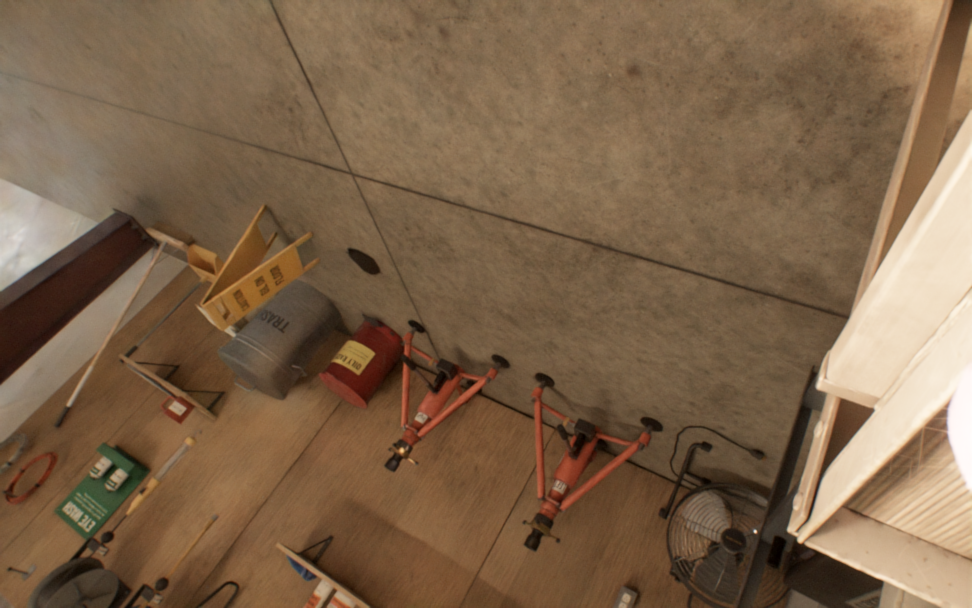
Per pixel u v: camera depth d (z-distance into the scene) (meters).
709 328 1.678
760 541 1.361
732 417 1.996
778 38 0.971
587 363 2.243
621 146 1.325
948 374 0.198
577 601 2.470
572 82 1.257
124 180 3.530
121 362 3.779
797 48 0.968
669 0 1.016
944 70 0.586
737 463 2.243
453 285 2.320
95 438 3.446
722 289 1.521
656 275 1.616
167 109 2.428
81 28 2.261
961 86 0.889
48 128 3.510
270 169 2.363
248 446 3.223
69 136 3.417
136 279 4.330
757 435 2.003
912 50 0.886
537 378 2.580
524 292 2.070
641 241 1.539
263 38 1.706
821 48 0.949
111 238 4.133
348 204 2.247
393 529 2.797
